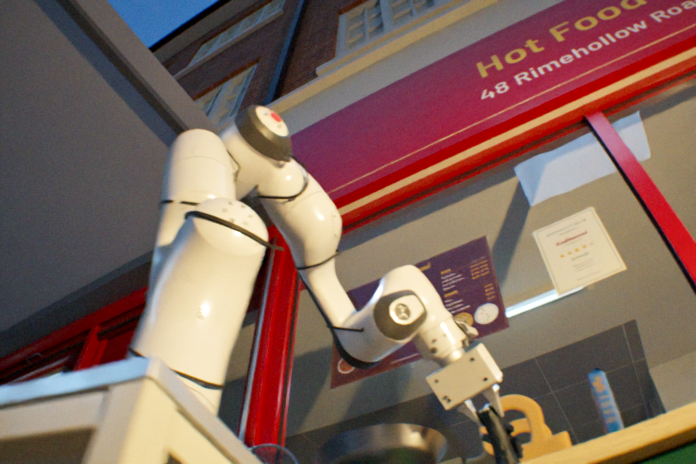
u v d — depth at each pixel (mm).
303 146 2872
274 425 1680
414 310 956
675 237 1400
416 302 969
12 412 276
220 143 859
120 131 2163
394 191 2284
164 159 2278
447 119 2309
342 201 2324
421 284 1013
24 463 328
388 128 2524
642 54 1930
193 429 282
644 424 541
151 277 717
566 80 2061
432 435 1086
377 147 2447
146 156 2260
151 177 2339
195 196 741
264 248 653
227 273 610
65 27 1828
